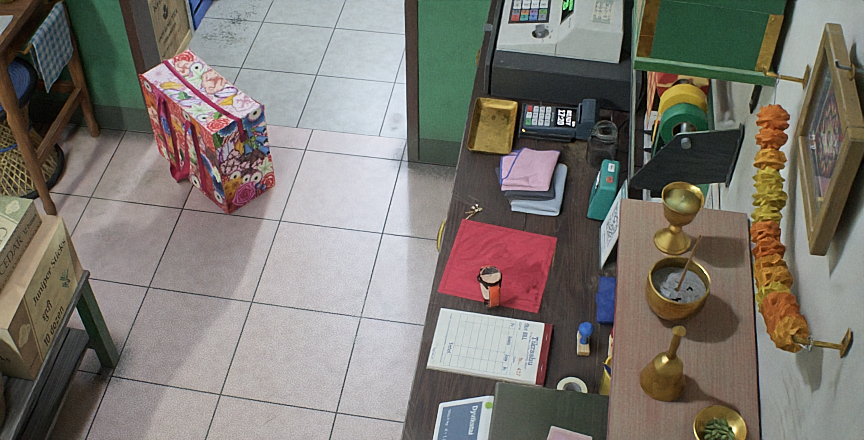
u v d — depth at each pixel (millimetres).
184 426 2738
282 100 3670
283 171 3419
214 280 3094
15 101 2897
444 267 2017
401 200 3329
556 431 1634
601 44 2272
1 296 2260
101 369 2861
